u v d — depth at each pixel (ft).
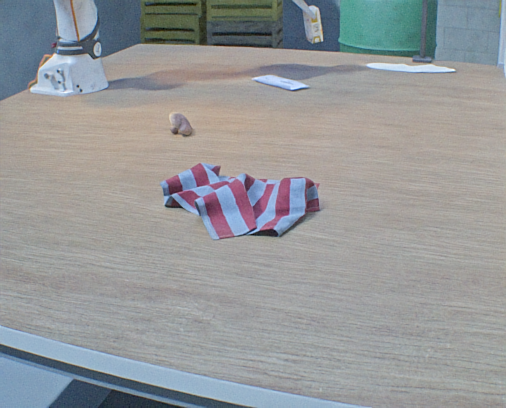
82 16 5.374
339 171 3.775
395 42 11.358
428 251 2.864
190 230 3.103
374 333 2.307
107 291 2.599
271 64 6.497
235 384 2.075
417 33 11.359
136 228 3.129
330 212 3.263
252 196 3.340
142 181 3.681
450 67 6.405
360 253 2.865
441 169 3.786
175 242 2.991
